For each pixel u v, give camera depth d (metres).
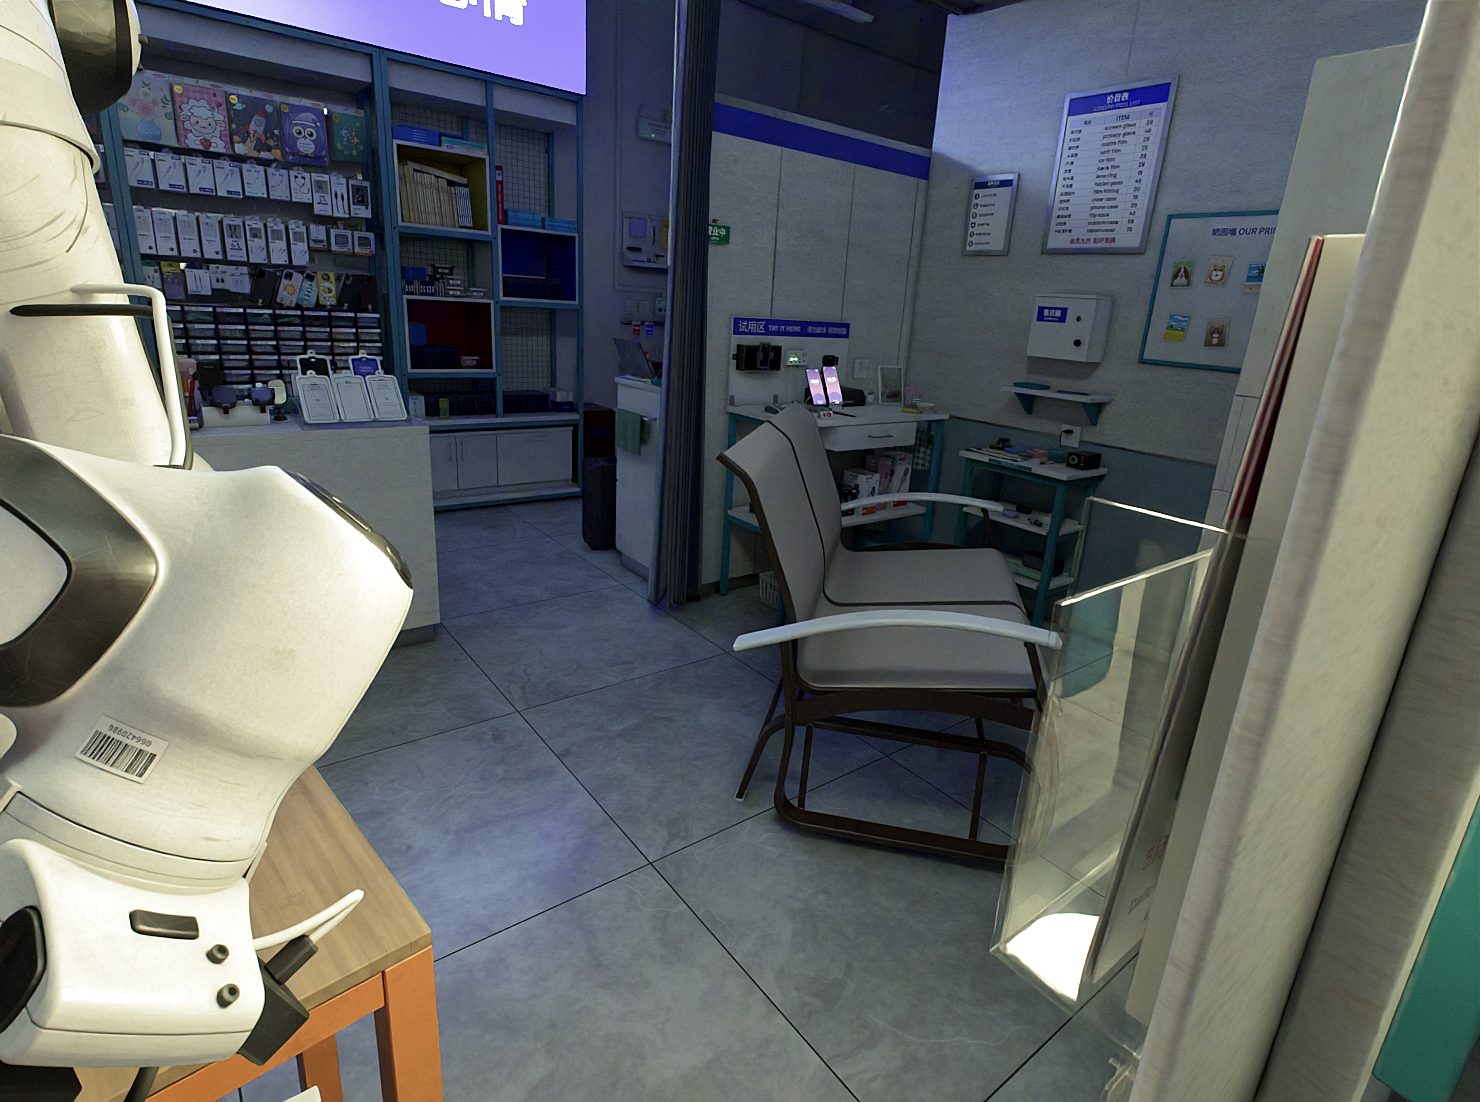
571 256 4.436
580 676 2.599
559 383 5.006
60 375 0.372
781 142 3.003
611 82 4.703
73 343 0.374
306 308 3.803
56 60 0.351
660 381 3.214
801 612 1.869
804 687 1.828
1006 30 3.160
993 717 1.717
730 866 1.773
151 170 3.297
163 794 0.253
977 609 2.214
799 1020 1.403
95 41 0.445
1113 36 2.834
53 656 0.246
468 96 3.869
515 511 4.447
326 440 2.380
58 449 0.282
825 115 5.753
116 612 0.257
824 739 2.319
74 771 0.246
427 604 2.715
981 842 1.834
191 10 3.131
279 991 0.317
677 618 3.120
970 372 3.510
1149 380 2.891
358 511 2.492
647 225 5.082
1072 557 3.154
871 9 5.069
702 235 2.732
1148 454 2.927
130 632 0.260
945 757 2.268
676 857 1.790
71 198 0.351
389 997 0.614
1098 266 2.987
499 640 2.822
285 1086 1.231
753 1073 1.301
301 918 0.629
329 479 2.414
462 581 3.354
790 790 2.065
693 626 3.054
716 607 3.257
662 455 2.915
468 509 4.424
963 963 1.551
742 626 3.085
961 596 2.325
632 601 3.261
